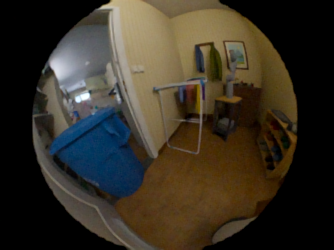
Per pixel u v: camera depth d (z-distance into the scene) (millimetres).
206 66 1296
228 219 196
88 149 307
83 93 3775
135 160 753
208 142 1101
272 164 300
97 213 198
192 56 1321
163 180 747
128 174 571
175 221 341
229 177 559
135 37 533
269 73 430
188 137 1321
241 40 560
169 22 929
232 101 740
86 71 2105
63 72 991
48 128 405
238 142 899
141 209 466
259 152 591
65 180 174
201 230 203
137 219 365
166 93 1143
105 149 402
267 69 444
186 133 1432
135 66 634
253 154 625
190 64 1445
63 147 195
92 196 355
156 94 960
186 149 1095
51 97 412
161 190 644
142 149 1278
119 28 349
